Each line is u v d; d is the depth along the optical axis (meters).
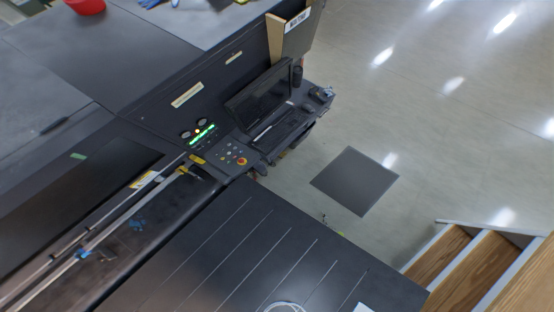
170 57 0.662
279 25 0.757
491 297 0.996
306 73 2.544
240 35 0.735
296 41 0.931
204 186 1.120
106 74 0.637
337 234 1.031
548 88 2.458
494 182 2.041
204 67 0.715
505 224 1.897
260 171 1.620
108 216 0.917
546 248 1.023
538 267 0.993
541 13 2.938
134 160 1.175
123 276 0.984
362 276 0.966
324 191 2.006
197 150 1.094
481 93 2.433
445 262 1.561
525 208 1.949
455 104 2.376
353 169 2.083
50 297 0.934
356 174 2.064
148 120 0.697
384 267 0.978
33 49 0.675
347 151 2.155
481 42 2.733
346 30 2.816
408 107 2.362
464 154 2.150
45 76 0.634
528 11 2.954
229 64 0.800
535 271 0.987
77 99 0.603
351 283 0.954
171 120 0.781
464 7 2.986
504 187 2.023
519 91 2.443
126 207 0.973
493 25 2.850
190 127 0.902
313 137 2.223
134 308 0.919
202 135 1.013
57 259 0.802
